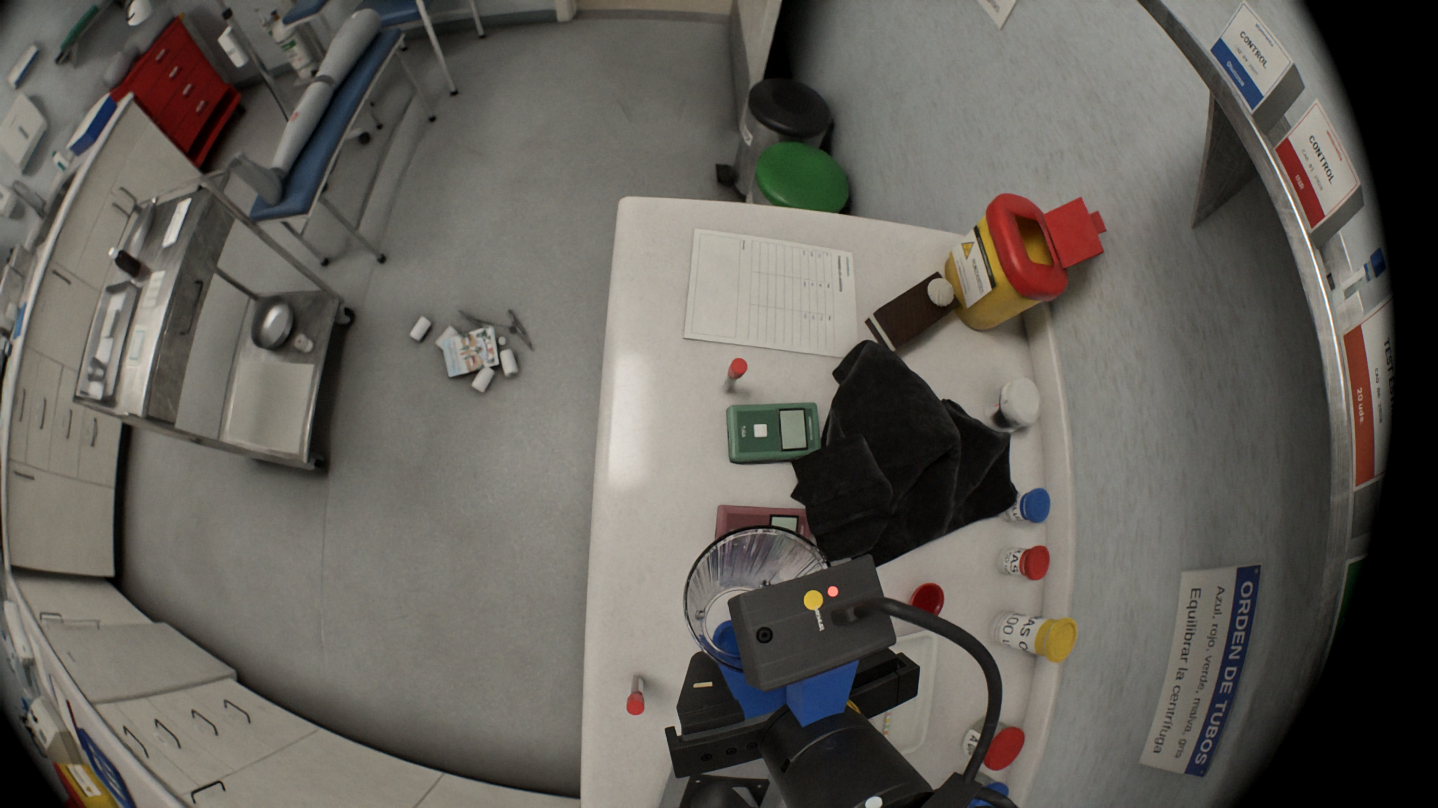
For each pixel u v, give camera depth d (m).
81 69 0.634
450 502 1.307
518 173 1.694
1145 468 0.304
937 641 0.398
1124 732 0.186
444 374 1.435
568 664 1.161
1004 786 0.273
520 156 1.723
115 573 1.033
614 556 0.450
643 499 0.469
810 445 0.468
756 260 0.556
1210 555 0.175
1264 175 0.066
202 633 1.045
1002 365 0.521
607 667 0.411
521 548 1.271
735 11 1.799
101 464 1.030
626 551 0.451
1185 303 0.256
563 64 1.920
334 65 1.161
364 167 1.728
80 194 0.796
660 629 0.425
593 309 1.513
